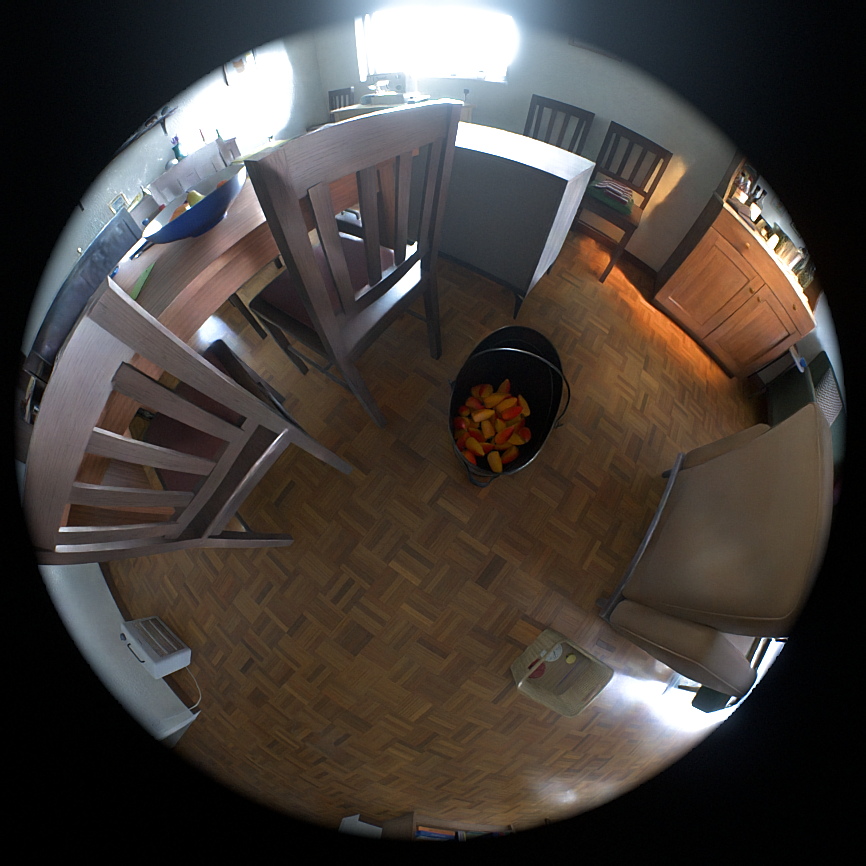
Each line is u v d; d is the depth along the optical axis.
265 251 0.451
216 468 0.398
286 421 0.534
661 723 0.473
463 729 0.624
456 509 0.926
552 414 0.779
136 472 0.590
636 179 0.902
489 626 0.785
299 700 0.651
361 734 0.606
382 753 0.568
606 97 0.520
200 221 0.310
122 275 0.384
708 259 0.761
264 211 0.221
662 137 0.531
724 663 0.206
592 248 1.440
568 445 0.997
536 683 0.682
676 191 0.769
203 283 0.337
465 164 0.646
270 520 0.902
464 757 0.560
